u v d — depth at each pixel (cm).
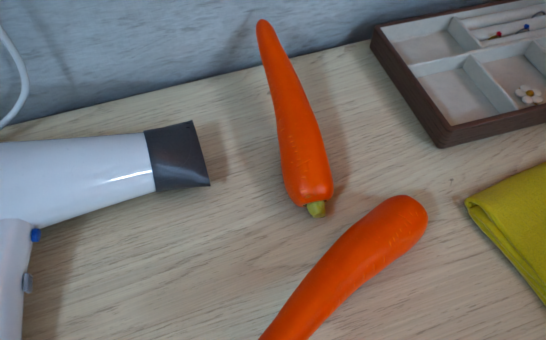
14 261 32.2
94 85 46.2
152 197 40.1
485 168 42.4
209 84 48.8
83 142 35.8
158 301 34.5
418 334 33.2
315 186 36.4
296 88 40.4
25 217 33.6
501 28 51.3
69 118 45.7
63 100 46.4
